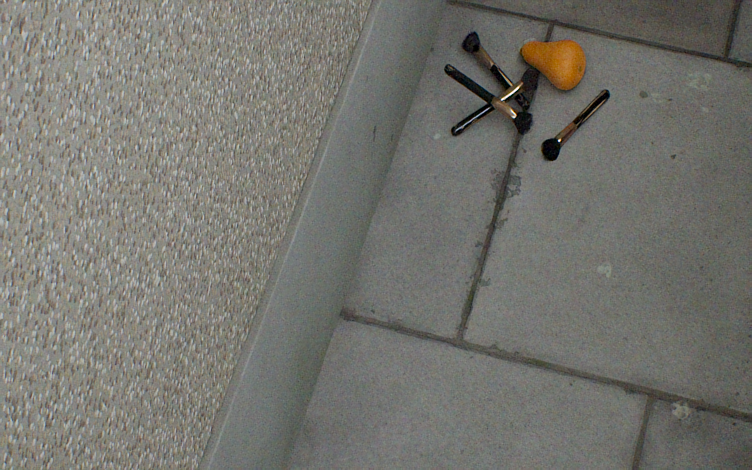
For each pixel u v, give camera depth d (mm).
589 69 3219
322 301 2834
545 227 3027
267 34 2428
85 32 1869
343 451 2805
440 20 3302
